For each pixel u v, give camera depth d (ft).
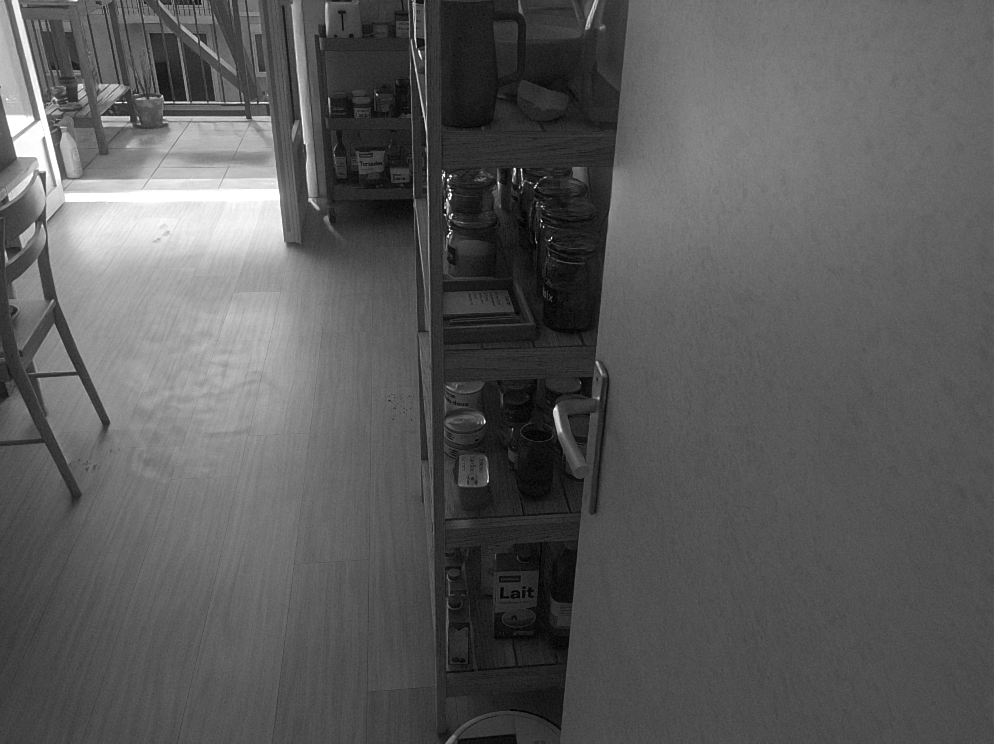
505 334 4.667
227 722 6.041
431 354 4.486
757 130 1.783
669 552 2.483
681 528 2.367
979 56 1.114
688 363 2.257
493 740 5.642
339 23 12.976
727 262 1.968
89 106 16.737
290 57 13.880
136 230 13.839
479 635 6.123
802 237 1.605
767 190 1.746
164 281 12.222
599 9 5.517
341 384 9.946
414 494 8.250
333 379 10.038
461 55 3.899
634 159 2.685
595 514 3.420
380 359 10.467
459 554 6.389
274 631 6.754
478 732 5.686
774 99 1.700
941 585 1.232
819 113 1.526
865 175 1.386
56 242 13.330
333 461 8.671
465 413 5.741
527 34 4.841
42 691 6.234
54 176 14.385
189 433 9.032
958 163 1.161
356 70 14.426
